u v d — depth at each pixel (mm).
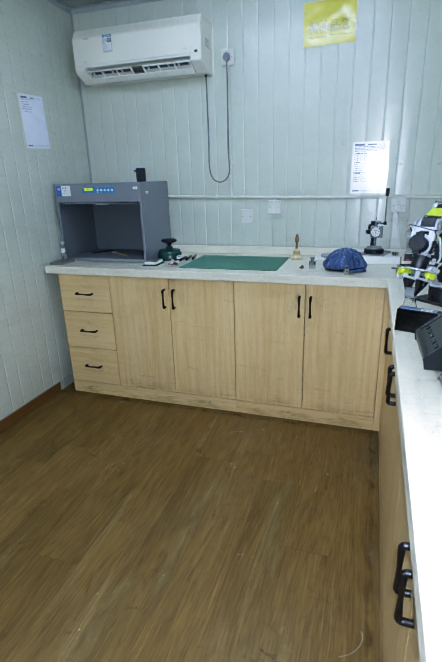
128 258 2952
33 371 2919
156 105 3028
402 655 887
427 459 848
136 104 3068
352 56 2593
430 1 2404
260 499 2067
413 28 2463
